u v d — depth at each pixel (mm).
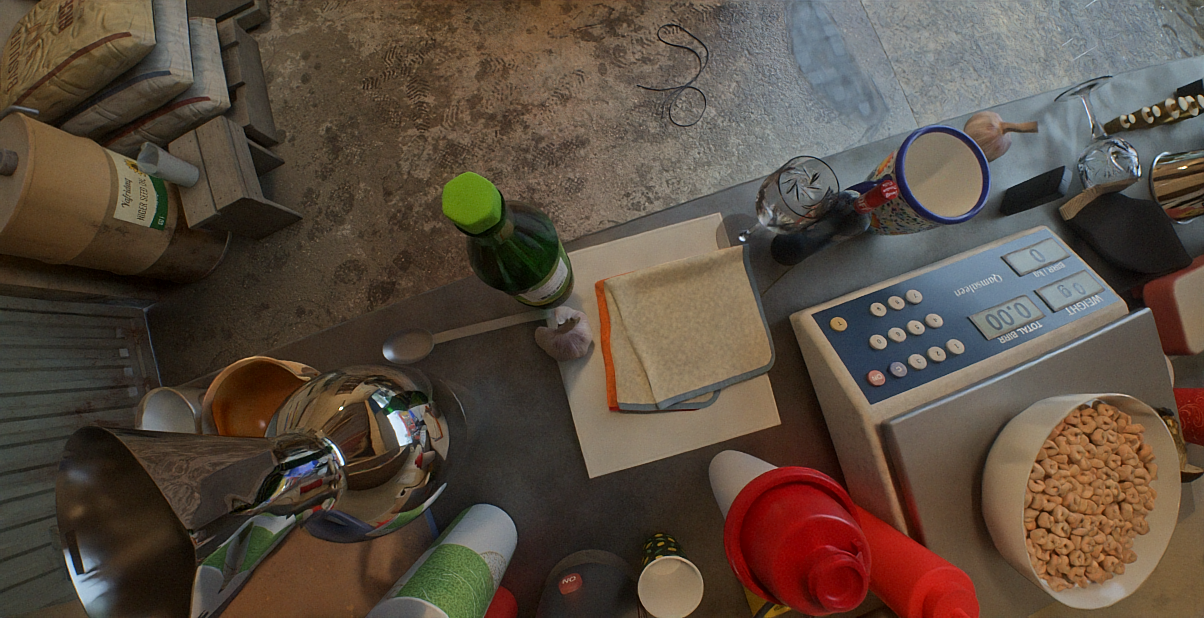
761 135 1274
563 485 390
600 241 400
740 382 391
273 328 1249
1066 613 297
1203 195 357
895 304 342
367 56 1288
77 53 759
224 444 137
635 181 1268
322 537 209
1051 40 1292
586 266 396
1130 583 235
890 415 305
